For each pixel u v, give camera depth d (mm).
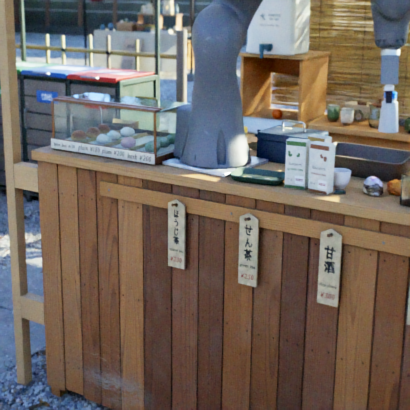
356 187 2029
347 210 1874
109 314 2425
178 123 2299
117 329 2419
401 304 1866
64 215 2444
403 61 3973
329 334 1995
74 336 2535
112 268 2376
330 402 2037
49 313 2578
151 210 2240
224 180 2083
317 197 1922
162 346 2327
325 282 1942
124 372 2441
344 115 3722
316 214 1943
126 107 2268
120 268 2357
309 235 1953
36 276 3775
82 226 2410
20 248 2612
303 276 2001
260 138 2333
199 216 2153
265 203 2021
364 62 4092
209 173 2150
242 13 2177
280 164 2291
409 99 3997
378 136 3583
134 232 2295
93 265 2418
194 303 2223
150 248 2272
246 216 2033
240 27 2145
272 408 2147
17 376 2742
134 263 2321
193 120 2214
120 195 2278
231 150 2184
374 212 1836
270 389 2137
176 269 2234
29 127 4973
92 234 2393
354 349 1962
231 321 2163
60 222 2461
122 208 2301
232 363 2192
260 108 4306
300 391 2081
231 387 2212
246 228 2041
